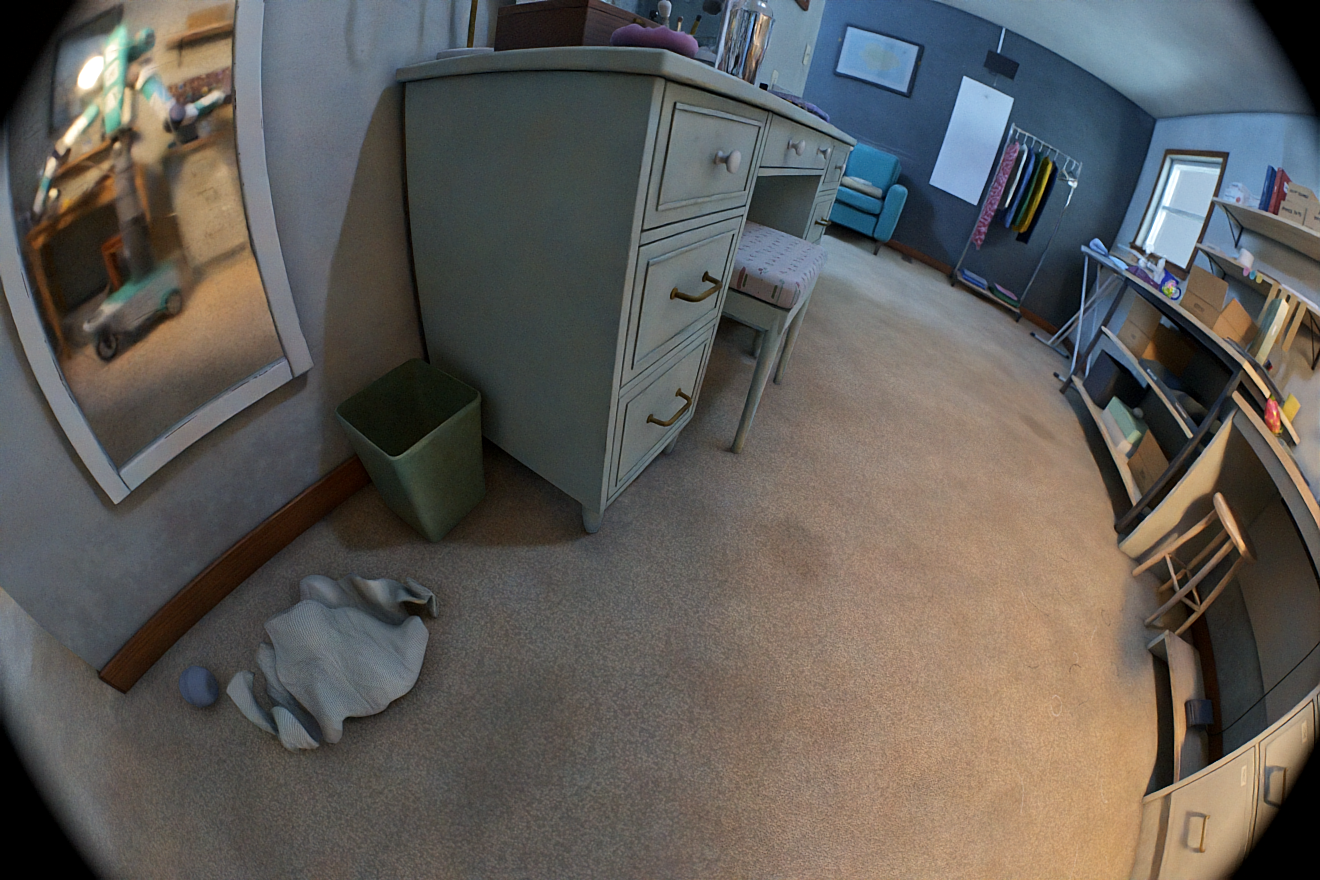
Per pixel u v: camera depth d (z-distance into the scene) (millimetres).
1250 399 631
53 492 155
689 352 726
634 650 646
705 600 736
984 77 2156
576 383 568
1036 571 872
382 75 415
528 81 358
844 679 643
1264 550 397
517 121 394
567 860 379
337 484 699
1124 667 619
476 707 524
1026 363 2076
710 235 569
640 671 620
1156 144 1372
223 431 448
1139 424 1221
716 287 590
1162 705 491
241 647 450
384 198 548
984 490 1093
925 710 596
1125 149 1674
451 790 419
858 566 836
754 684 626
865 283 2345
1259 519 466
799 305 915
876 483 1041
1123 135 1619
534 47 340
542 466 733
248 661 439
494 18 493
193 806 197
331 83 358
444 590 656
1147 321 1209
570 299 495
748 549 835
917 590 803
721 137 452
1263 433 364
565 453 671
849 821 447
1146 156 1553
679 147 393
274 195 383
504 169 439
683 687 610
